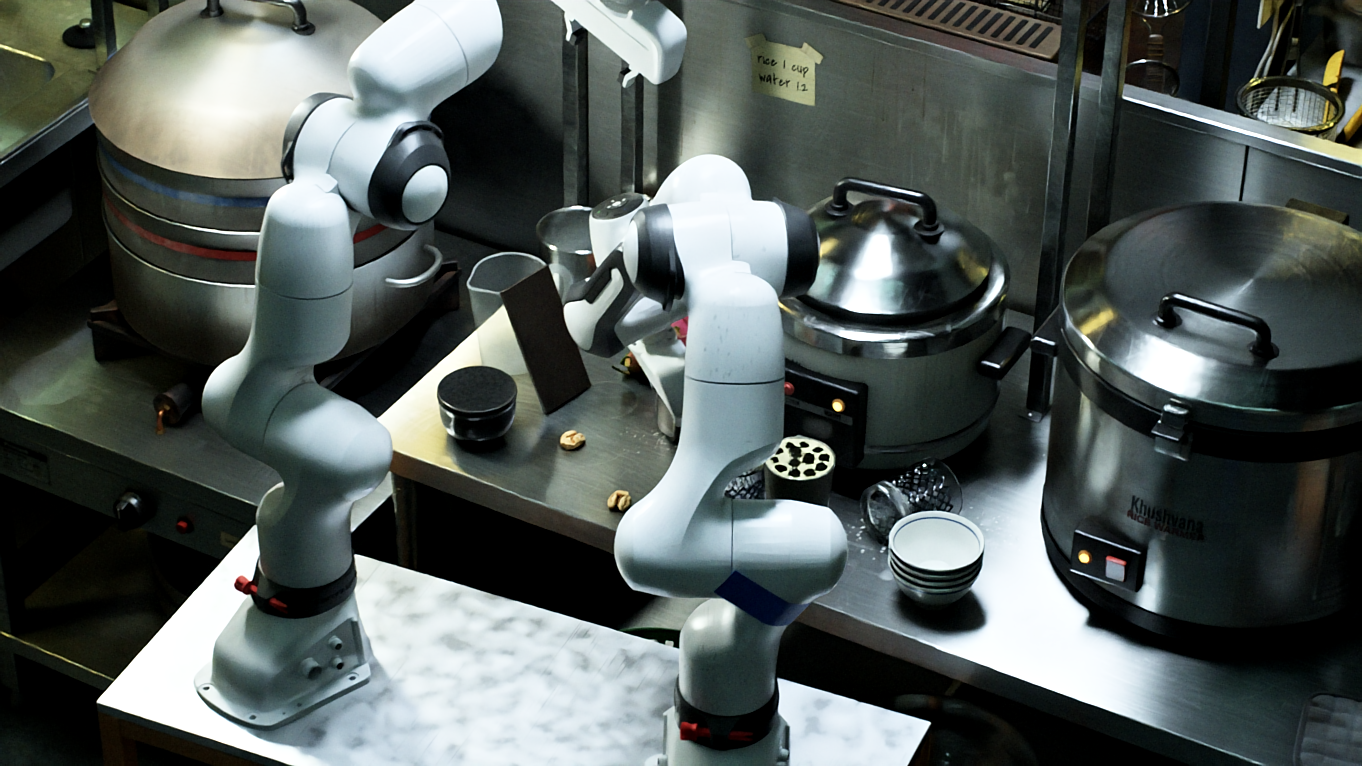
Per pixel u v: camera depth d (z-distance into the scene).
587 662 3.759
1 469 4.441
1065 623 3.737
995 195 4.226
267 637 3.650
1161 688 3.641
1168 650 3.699
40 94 4.630
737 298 3.313
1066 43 3.779
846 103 4.274
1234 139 3.986
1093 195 4.068
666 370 3.890
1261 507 3.553
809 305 3.877
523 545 4.877
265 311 3.463
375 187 3.403
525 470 3.968
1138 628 3.732
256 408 3.535
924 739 3.667
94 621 4.705
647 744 3.639
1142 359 3.533
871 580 3.798
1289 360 3.511
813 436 3.905
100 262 4.678
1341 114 4.091
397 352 4.497
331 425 3.499
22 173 4.667
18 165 4.503
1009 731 4.284
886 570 3.814
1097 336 3.579
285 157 3.481
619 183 4.554
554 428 4.045
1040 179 4.175
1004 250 4.265
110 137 4.181
